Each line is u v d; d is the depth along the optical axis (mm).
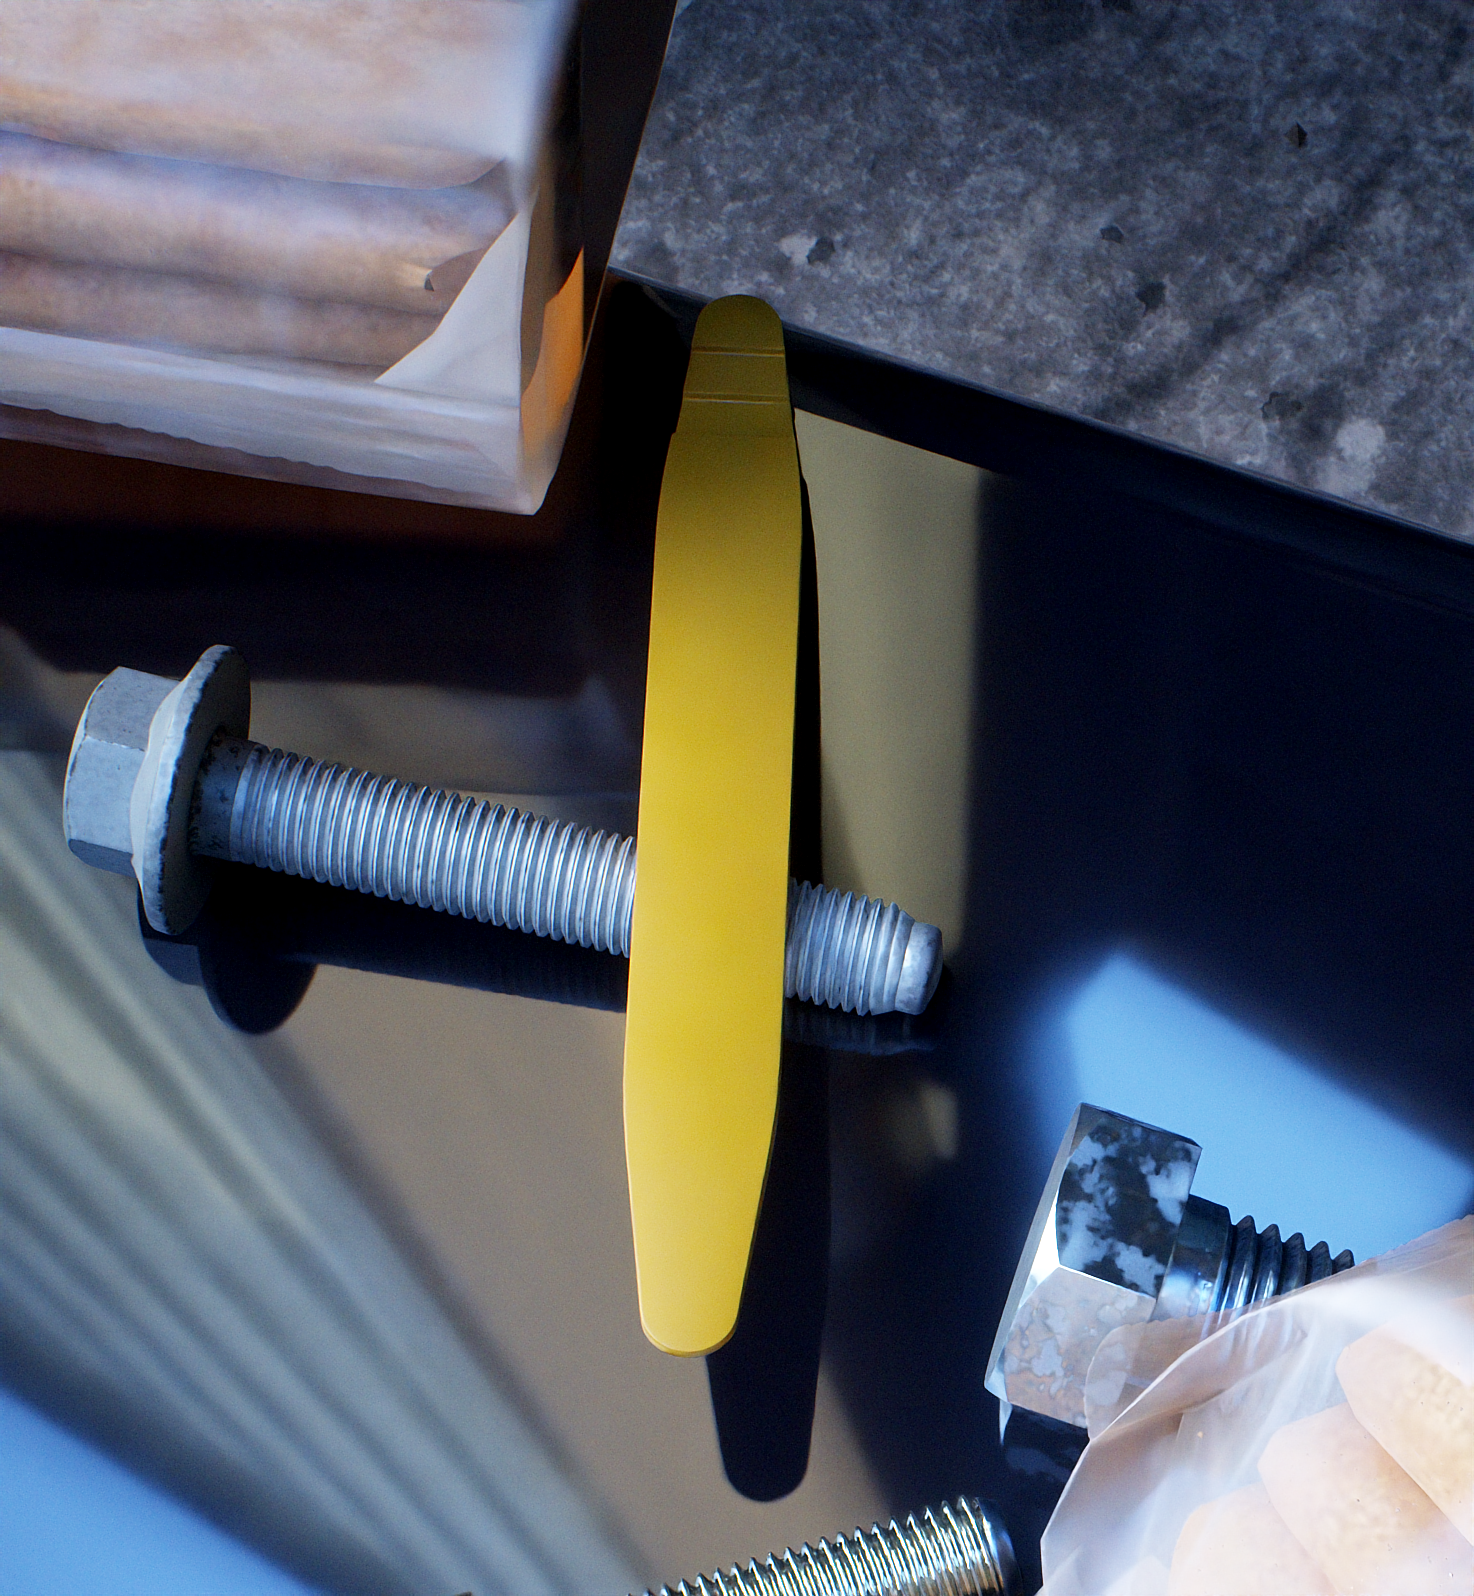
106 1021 440
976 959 439
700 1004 416
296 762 429
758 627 438
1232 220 695
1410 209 695
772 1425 426
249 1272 432
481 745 447
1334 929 439
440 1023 439
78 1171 435
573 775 446
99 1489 426
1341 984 438
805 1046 437
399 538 454
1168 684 447
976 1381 427
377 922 442
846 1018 438
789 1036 437
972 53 704
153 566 453
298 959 441
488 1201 433
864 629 450
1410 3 705
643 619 450
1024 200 697
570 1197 433
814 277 694
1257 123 699
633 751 446
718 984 418
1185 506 453
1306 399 686
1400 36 703
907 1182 433
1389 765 444
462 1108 436
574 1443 426
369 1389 428
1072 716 446
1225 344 689
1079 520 452
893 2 707
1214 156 698
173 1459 427
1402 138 698
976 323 691
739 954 419
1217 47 703
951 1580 411
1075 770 445
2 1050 439
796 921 427
